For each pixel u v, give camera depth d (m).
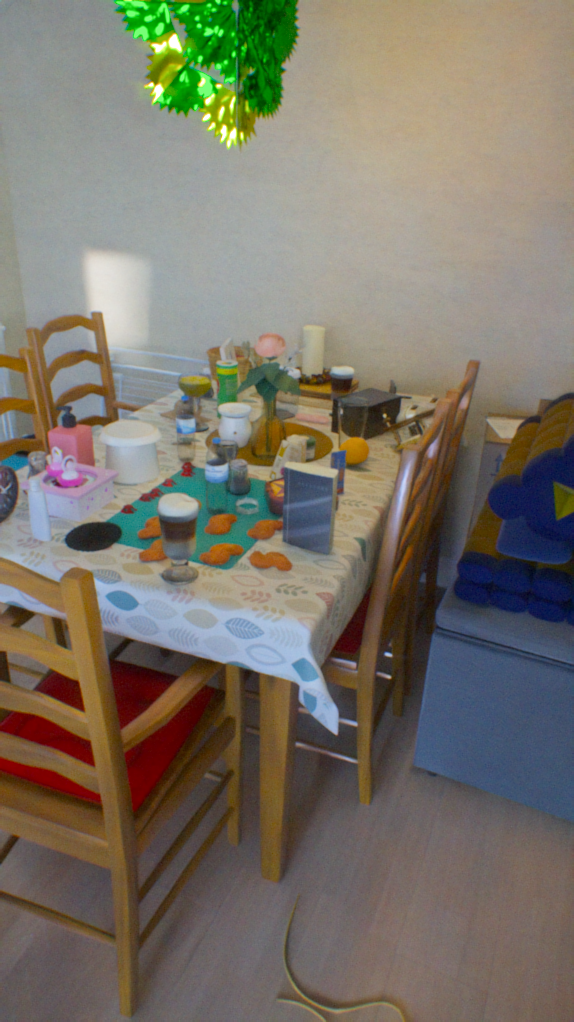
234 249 2.634
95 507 1.571
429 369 2.509
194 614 1.268
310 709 1.240
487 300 2.338
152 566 1.363
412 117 2.217
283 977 1.417
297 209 2.479
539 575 1.605
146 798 1.271
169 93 1.454
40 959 1.432
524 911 1.564
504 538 1.665
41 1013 1.340
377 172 2.323
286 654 1.214
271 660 1.230
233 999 1.376
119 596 1.319
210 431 2.091
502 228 2.235
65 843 1.236
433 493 1.895
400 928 1.518
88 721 1.033
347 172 2.361
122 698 1.451
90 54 2.567
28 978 1.397
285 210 2.498
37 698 1.051
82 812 1.238
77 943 1.464
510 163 2.156
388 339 2.528
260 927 1.509
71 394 2.504
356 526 1.549
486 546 1.714
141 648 2.374
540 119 2.080
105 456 1.878
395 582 1.636
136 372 3.040
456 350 2.444
